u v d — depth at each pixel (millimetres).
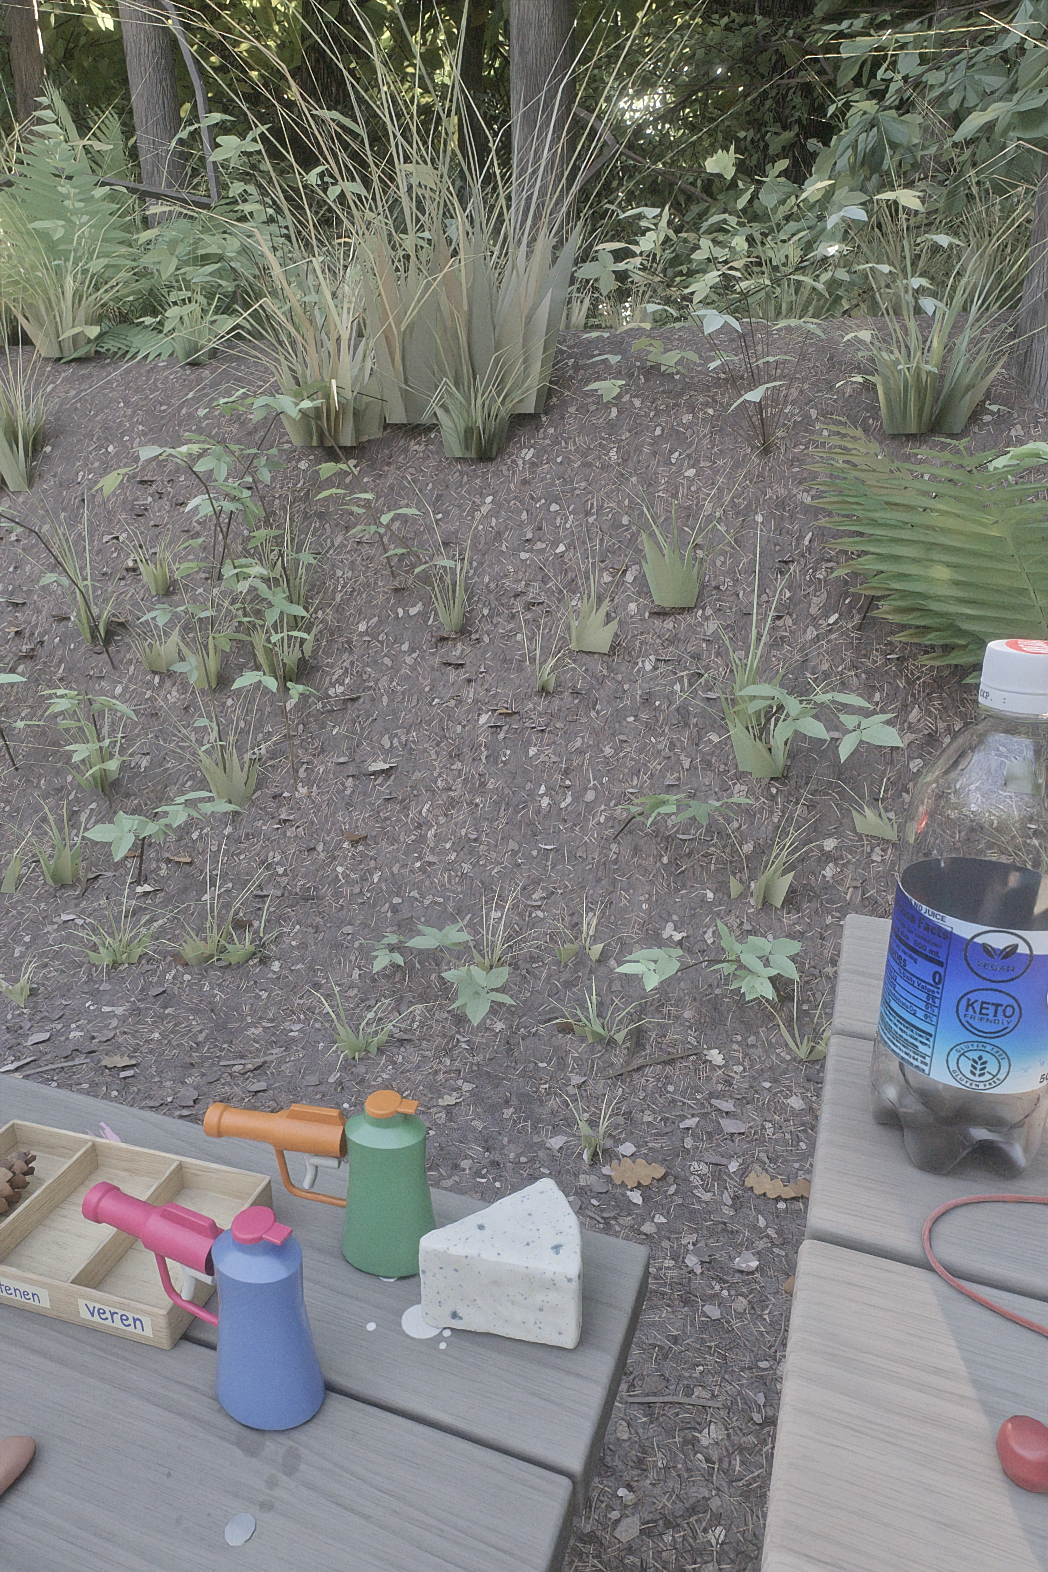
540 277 2341
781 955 1655
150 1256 722
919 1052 408
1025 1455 296
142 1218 625
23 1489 573
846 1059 500
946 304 3454
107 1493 570
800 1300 362
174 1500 566
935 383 2071
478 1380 634
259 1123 710
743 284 2146
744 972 1647
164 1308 647
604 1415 628
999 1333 350
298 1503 564
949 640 1709
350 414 2443
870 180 3134
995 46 2498
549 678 2106
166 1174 765
